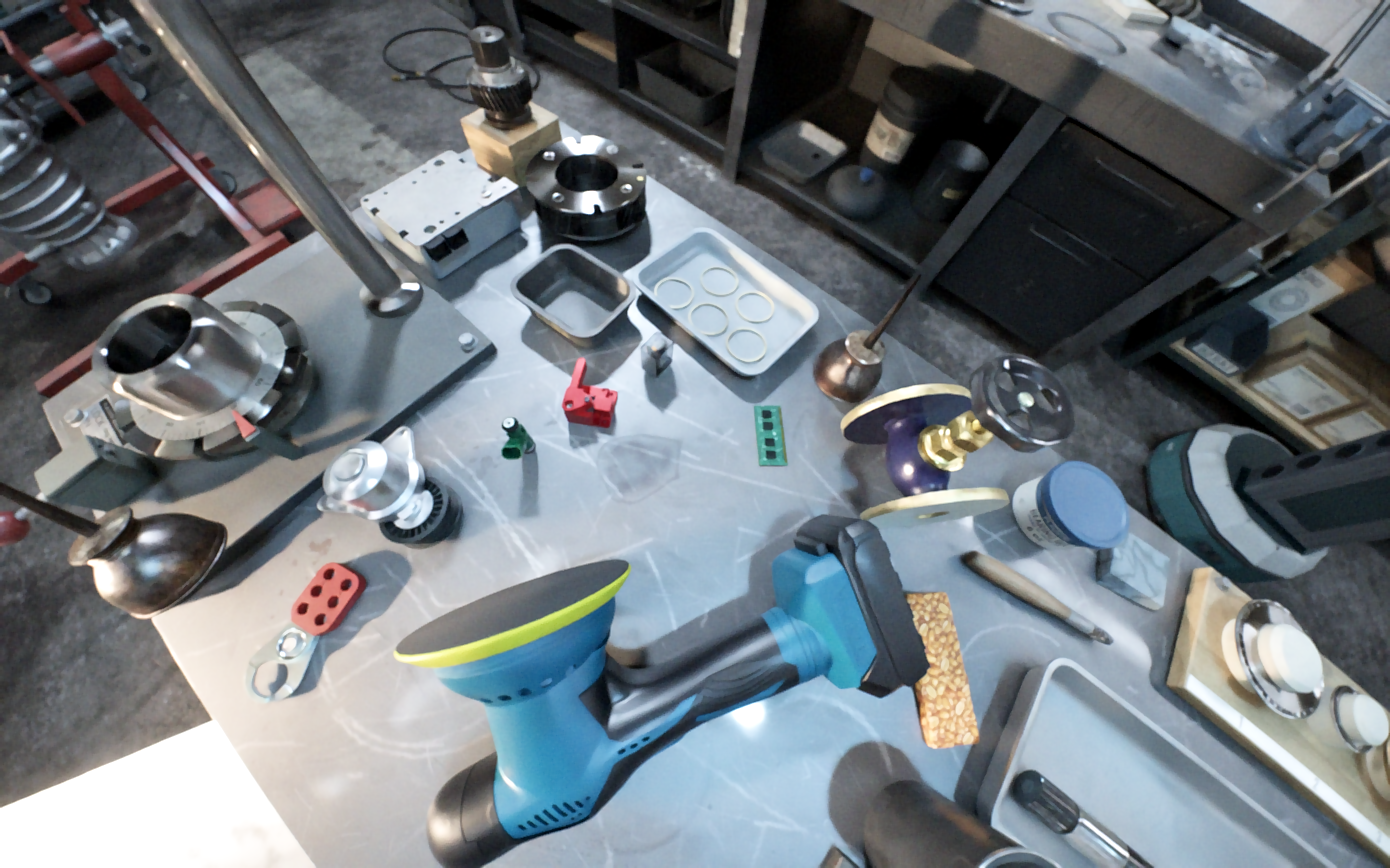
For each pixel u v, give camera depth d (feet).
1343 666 4.138
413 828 0.890
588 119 6.744
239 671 0.973
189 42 0.674
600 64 6.466
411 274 1.407
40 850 1.109
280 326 1.183
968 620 1.199
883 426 1.255
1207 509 4.090
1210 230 3.342
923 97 5.160
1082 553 1.317
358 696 0.984
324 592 1.040
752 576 1.197
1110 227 3.830
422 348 1.339
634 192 1.540
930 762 1.042
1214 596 1.235
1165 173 4.430
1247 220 3.063
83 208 3.516
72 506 3.616
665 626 1.122
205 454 1.131
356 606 1.065
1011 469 1.421
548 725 0.766
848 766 1.024
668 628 1.120
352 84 6.679
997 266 4.798
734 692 0.867
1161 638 1.224
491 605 0.906
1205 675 1.131
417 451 1.252
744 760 1.011
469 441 1.281
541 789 0.750
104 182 5.361
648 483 1.281
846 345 1.348
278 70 6.727
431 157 6.044
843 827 0.969
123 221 3.993
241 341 1.056
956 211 6.117
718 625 1.135
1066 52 3.136
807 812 0.977
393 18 7.702
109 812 1.193
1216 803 1.024
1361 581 4.613
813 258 5.868
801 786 0.998
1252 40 4.048
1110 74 3.054
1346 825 0.995
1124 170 3.479
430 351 1.338
